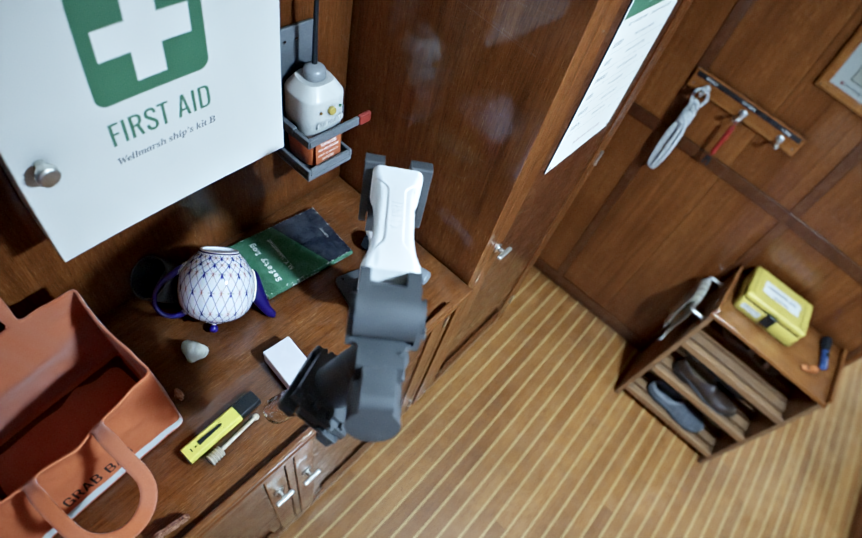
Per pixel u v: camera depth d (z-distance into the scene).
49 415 0.797
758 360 1.739
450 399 1.935
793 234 1.523
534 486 1.808
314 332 0.999
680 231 1.798
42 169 0.479
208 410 0.869
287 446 0.846
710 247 1.751
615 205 1.925
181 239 0.964
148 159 0.612
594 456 1.922
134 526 0.602
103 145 0.548
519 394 2.009
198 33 0.550
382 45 0.915
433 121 0.937
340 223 1.172
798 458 2.099
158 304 0.961
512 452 1.865
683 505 1.875
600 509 1.806
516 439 1.898
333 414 0.582
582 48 0.688
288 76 0.890
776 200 1.505
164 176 0.651
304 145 0.896
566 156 1.069
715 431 2.010
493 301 1.681
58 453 0.766
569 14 0.654
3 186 0.608
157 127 0.592
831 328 1.590
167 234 0.924
